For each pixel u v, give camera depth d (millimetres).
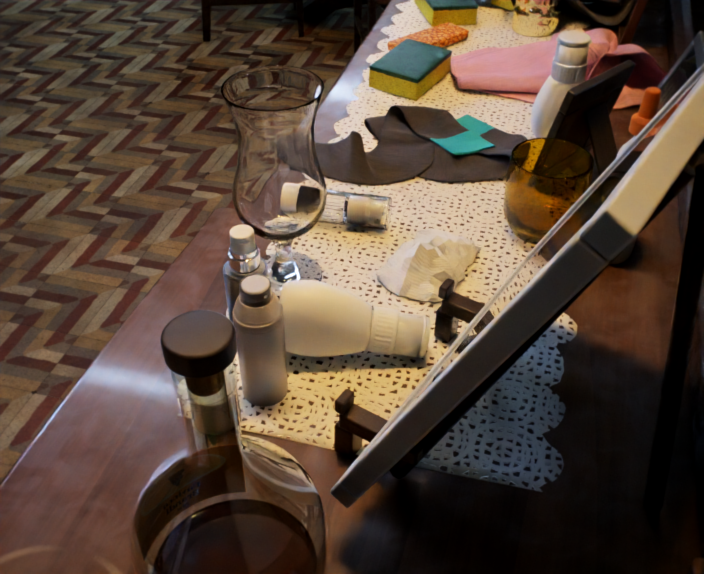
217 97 3095
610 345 707
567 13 1287
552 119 947
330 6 3649
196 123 2938
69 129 2901
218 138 2856
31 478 597
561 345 707
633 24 1151
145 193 2585
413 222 846
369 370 681
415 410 431
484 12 1289
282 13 3741
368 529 565
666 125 363
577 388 668
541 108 948
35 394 1923
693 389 650
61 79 3209
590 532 564
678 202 867
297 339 663
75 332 2088
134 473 601
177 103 3056
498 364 379
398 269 762
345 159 921
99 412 646
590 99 828
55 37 3522
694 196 435
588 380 675
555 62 920
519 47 1121
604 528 566
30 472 601
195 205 2535
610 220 306
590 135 844
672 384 507
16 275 2266
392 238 824
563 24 1253
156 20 3672
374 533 562
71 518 571
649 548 554
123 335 715
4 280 2248
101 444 621
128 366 686
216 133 2883
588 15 1231
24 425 1850
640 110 717
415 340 670
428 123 990
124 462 608
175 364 378
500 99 1060
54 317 2132
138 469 604
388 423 551
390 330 666
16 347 2045
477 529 565
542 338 712
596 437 629
